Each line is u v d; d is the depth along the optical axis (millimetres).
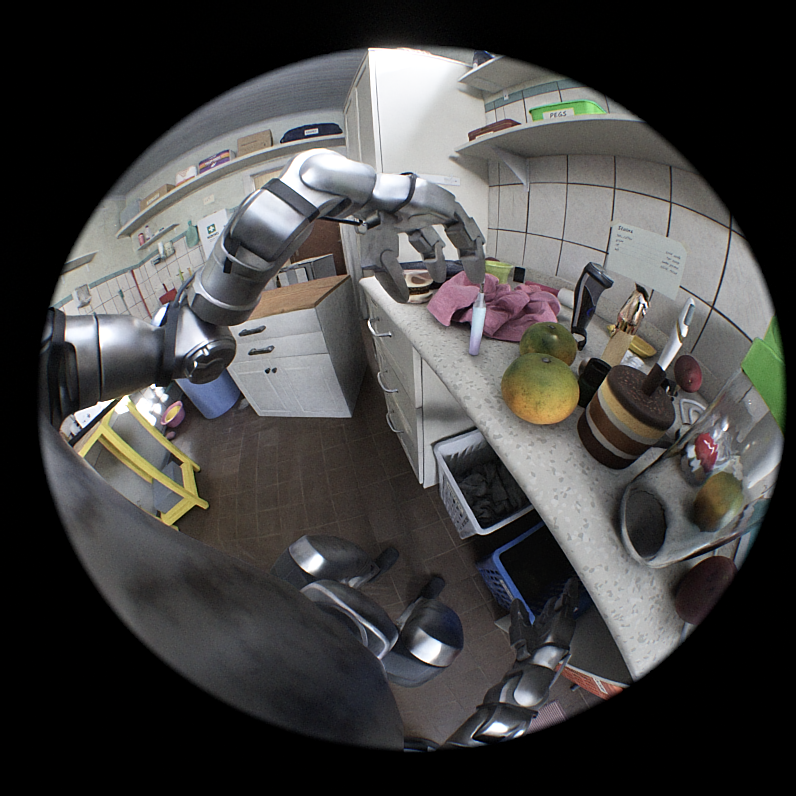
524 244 583
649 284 267
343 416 1372
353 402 1416
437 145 387
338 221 155
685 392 214
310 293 975
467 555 760
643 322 317
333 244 3135
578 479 153
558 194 349
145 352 79
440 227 649
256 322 872
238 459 1137
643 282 280
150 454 849
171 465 790
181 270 1161
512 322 349
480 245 184
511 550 663
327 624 89
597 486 144
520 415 190
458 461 818
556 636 98
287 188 74
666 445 146
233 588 56
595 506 131
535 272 588
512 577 575
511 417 212
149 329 85
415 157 417
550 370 167
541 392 165
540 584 541
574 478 154
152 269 927
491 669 323
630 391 126
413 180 110
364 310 2435
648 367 272
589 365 190
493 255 751
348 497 991
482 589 635
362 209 132
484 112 257
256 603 59
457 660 387
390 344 661
